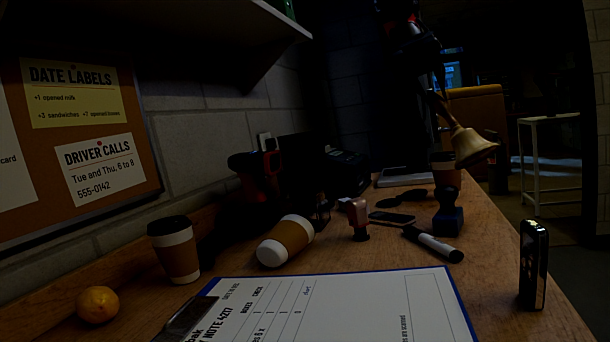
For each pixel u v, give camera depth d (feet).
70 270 1.407
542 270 0.847
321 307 1.133
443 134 13.125
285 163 2.367
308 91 5.331
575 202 7.571
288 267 1.555
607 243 5.700
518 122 8.653
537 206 7.941
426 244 1.494
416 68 1.865
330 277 1.353
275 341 0.975
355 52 6.400
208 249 1.683
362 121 6.733
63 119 1.400
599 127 5.285
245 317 1.140
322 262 1.550
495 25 16.792
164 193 2.084
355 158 2.812
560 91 15.035
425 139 2.846
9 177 1.148
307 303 1.176
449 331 0.874
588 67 5.080
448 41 17.878
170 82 2.238
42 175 1.286
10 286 1.137
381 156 6.801
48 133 1.327
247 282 1.426
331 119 6.566
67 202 1.387
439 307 1.001
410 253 1.478
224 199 2.613
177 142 2.257
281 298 1.242
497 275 1.137
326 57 6.607
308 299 1.203
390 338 0.899
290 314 1.119
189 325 1.111
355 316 1.043
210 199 2.547
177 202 2.190
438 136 3.633
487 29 16.997
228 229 1.928
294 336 0.987
